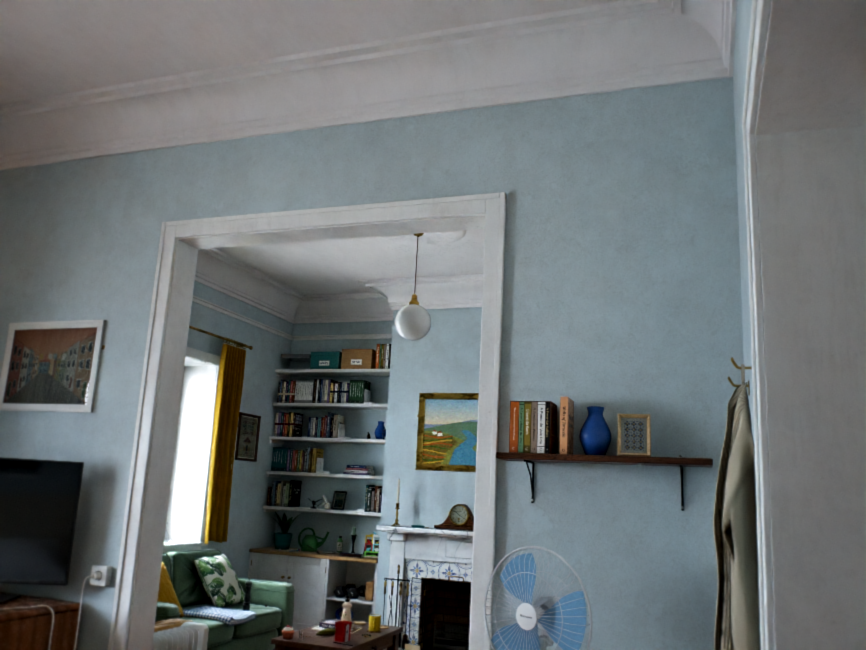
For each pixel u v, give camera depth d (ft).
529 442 8.688
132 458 10.971
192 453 20.695
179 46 10.528
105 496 11.085
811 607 5.088
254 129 11.534
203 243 11.791
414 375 21.773
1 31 10.340
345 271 21.244
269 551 22.052
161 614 14.635
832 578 5.084
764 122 5.680
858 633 4.966
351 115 10.982
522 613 7.673
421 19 9.664
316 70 10.715
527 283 9.615
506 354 9.509
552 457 8.493
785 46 4.722
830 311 5.441
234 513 21.653
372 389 23.564
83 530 11.089
